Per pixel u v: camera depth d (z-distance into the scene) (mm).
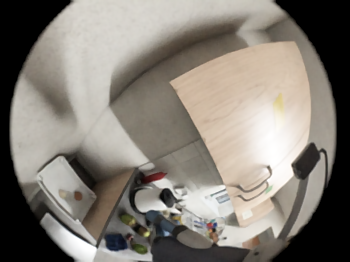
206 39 313
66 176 297
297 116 118
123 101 468
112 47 139
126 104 473
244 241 948
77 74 124
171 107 463
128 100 465
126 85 414
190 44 326
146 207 363
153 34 173
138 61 280
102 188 592
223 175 205
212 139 172
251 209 722
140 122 504
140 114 488
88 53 100
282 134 149
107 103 439
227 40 296
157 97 450
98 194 515
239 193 240
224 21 162
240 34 256
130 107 478
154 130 514
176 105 458
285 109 125
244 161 187
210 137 171
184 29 195
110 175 726
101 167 703
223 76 130
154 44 226
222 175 205
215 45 322
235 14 103
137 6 56
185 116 473
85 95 224
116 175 708
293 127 134
